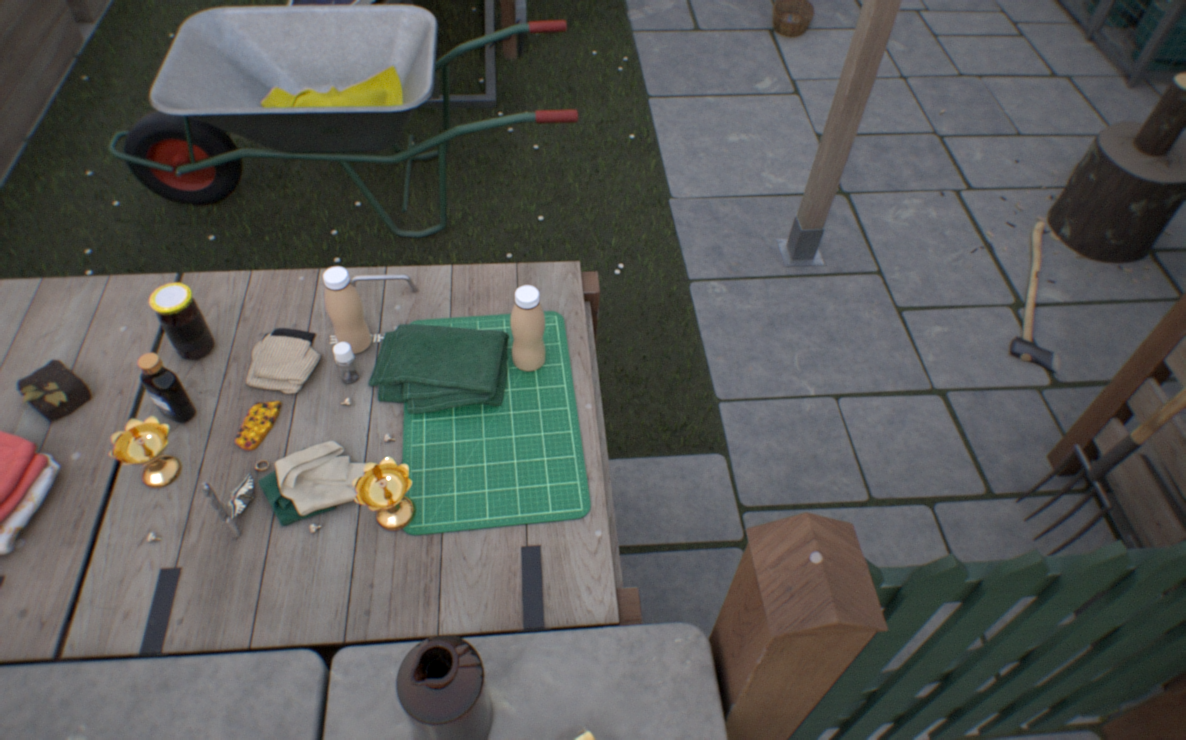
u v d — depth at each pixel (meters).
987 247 2.961
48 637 1.137
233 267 2.774
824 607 0.872
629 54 3.735
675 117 3.424
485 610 1.184
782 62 3.730
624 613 1.199
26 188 2.988
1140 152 2.763
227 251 2.823
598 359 2.554
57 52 3.450
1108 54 3.887
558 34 3.801
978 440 2.409
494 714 1.066
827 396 2.499
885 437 2.405
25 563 1.206
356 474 1.315
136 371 1.443
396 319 1.542
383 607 1.182
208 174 2.883
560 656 1.116
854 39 2.298
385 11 2.782
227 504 1.281
